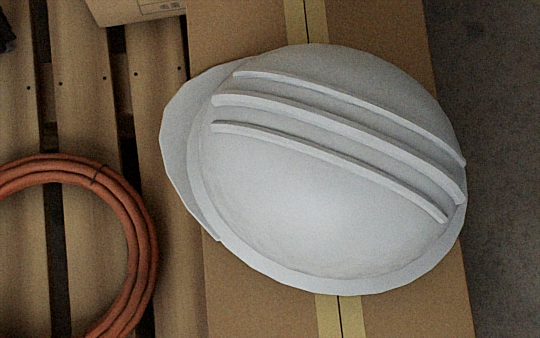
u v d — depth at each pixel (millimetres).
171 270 878
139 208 867
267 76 583
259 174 569
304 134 557
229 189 598
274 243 607
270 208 576
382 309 670
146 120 927
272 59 604
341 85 569
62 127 924
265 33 741
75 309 866
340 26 743
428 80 728
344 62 587
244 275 678
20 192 903
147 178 907
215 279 677
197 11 747
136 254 847
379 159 554
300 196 560
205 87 721
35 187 904
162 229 891
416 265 669
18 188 886
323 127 556
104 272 877
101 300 869
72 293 871
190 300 869
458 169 601
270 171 565
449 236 678
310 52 600
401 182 556
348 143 553
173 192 903
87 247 885
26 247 885
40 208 897
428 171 562
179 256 882
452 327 666
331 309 669
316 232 573
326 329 665
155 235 863
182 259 881
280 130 562
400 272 665
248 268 679
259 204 580
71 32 958
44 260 881
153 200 900
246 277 677
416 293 674
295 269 657
